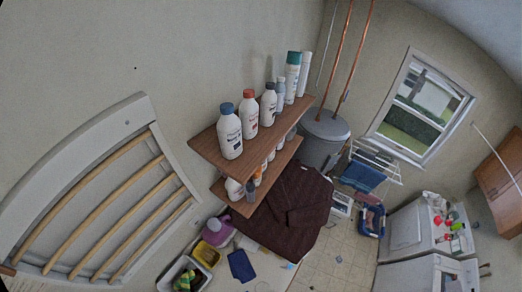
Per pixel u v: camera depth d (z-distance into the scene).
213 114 0.456
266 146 0.417
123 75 0.167
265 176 0.694
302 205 0.840
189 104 0.351
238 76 0.478
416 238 0.839
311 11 0.705
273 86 0.399
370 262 1.226
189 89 0.329
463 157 0.727
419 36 0.596
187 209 0.484
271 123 0.486
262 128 0.478
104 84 0.139
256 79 0.585
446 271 0.390
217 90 0.423
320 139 1.039
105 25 0.092
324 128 1.080
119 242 0.220
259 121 0.489
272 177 0.694
